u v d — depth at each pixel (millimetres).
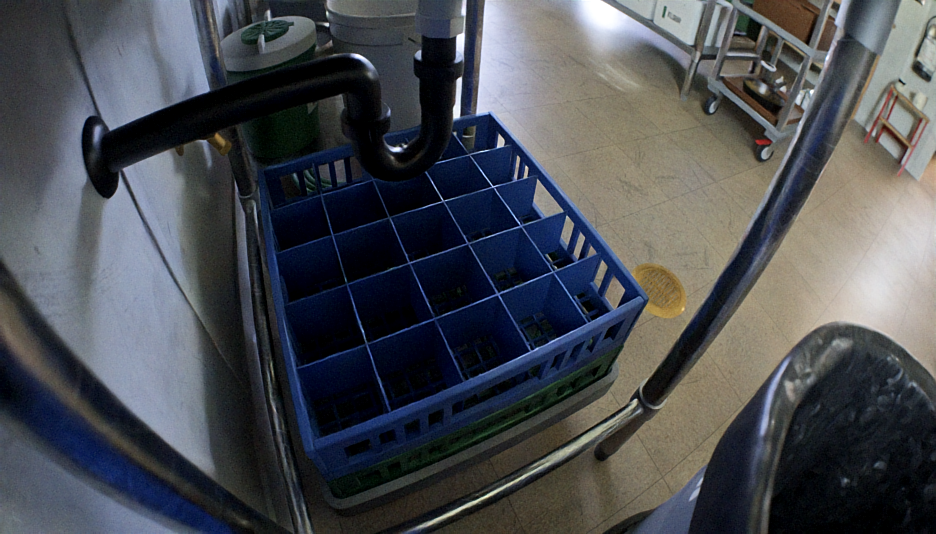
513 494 697
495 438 606
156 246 429
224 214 893
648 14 1835
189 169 647
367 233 656
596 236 637
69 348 105
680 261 1096
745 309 989
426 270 624
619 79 1862
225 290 745
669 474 712
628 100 1719
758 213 335
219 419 497
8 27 145
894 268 1143
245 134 865
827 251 1173
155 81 500
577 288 670
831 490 292
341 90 379
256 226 771
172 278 464
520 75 1779
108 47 330
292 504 454
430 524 455
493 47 1982
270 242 594
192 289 539
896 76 1776
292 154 900
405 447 504
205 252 658
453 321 562
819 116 244
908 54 1611
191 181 649
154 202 447
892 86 1690
